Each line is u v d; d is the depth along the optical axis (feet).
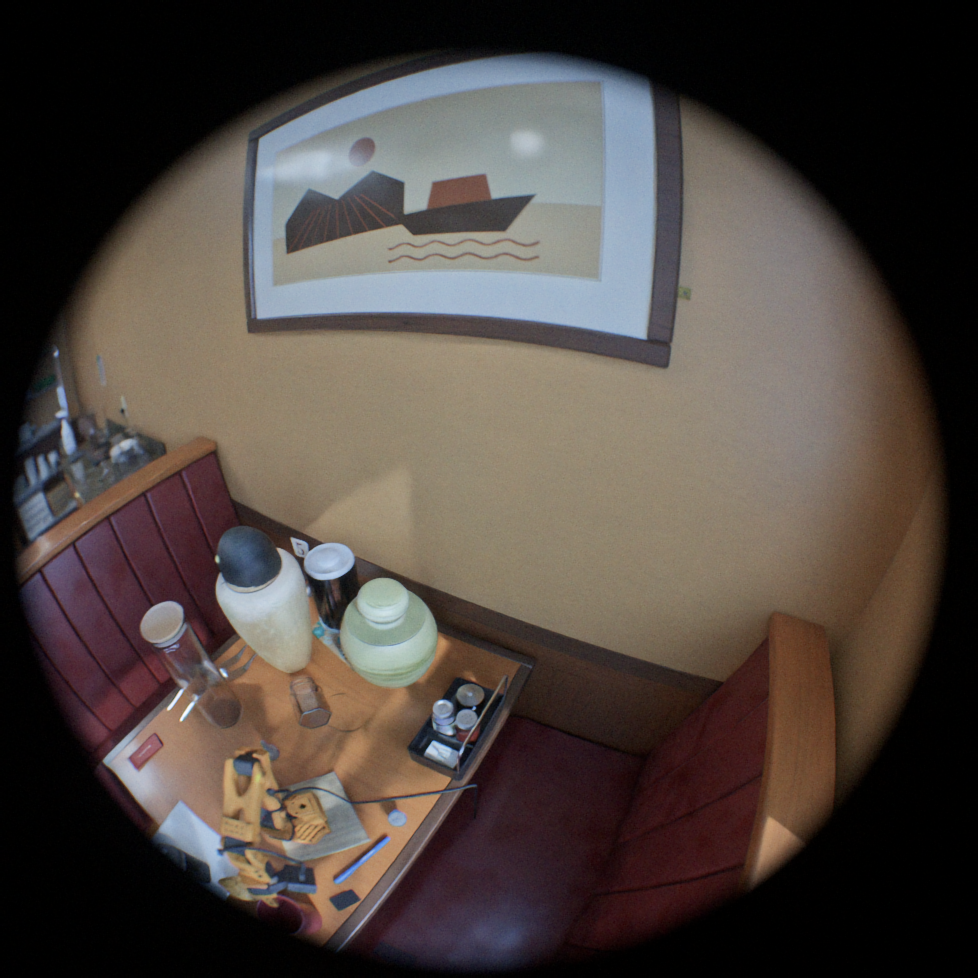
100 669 2.599
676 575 2.202
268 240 2.243
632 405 1.880
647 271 1.496
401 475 2.784
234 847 1.061
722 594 2.109
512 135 1.354
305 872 1.174
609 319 1.693
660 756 2.679
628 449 1.999
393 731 2.457
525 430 2.214
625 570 2.349
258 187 2.024
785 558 1.818
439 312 2.044
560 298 1.742
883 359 1.094
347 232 1.994
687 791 1.877
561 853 2.401
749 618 2.085
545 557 2.572
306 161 1.795
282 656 2.521
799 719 1.337
